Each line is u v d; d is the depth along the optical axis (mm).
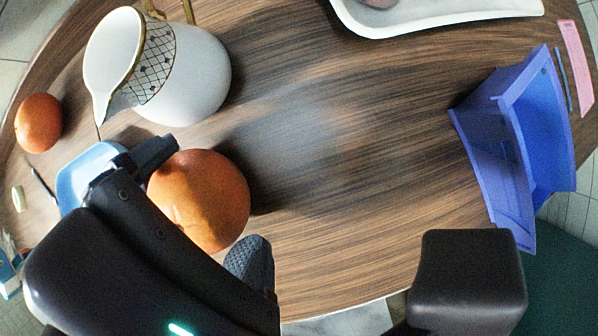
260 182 184
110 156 173
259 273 112
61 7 78
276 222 191
